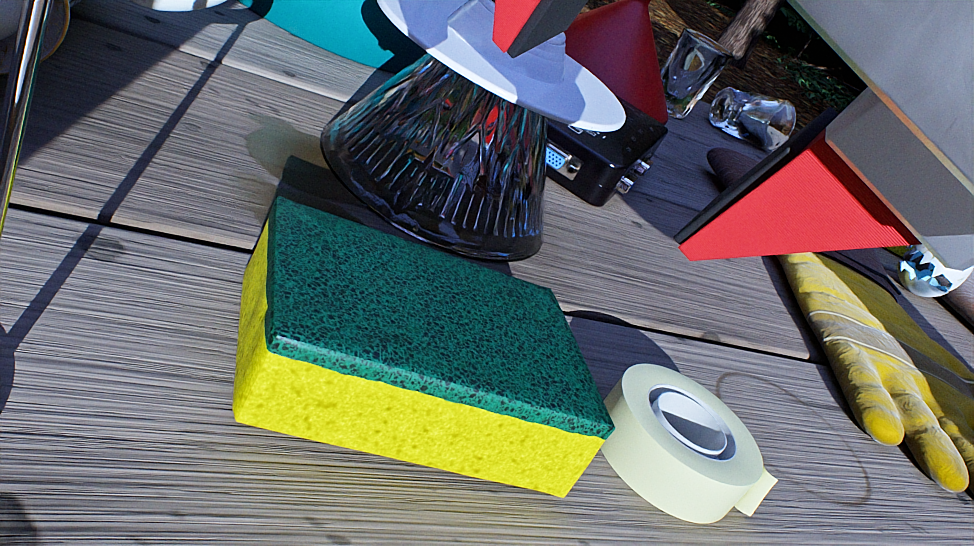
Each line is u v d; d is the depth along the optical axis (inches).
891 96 3.69
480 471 8.92
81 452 7.15
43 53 10.90
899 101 3.68
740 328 16.34
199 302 9.42
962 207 4.31
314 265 8.71
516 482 9.13
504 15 5.88
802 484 12.51
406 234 13.02
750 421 13.37
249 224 11.18
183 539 6.93
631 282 15.66
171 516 7.05
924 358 17.81
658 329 14.76
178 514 7.10
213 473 7.60
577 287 14.38
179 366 8.48
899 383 16.28
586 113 12.74
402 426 8.35
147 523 6.89
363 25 17.79
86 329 8.30
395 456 8.57
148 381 8.13
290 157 13.25
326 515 7.82
